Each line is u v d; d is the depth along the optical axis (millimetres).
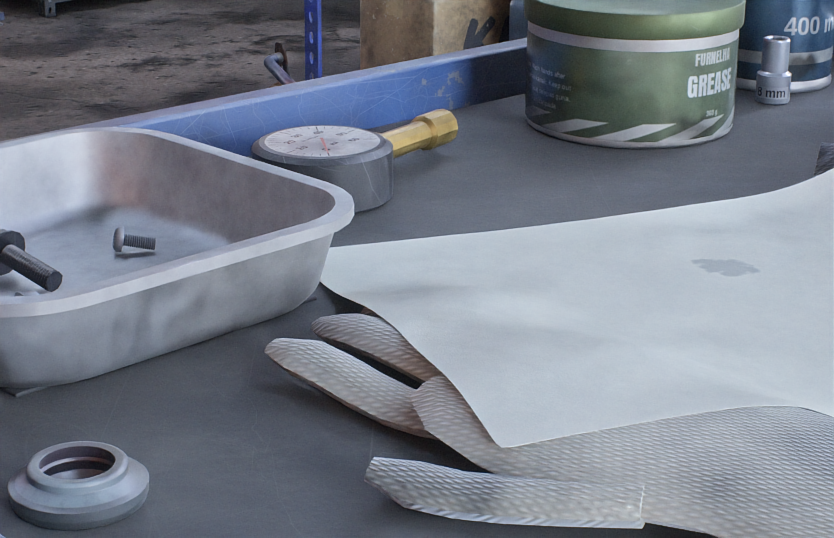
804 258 630
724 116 789
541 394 469
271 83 4632
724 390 480
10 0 5761
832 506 413
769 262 626
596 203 696
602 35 756
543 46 783
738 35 794
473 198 700
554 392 471
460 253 633
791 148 779
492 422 456
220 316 543
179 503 443
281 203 607
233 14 5545
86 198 662
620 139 771
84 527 428
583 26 759
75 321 499
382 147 684
